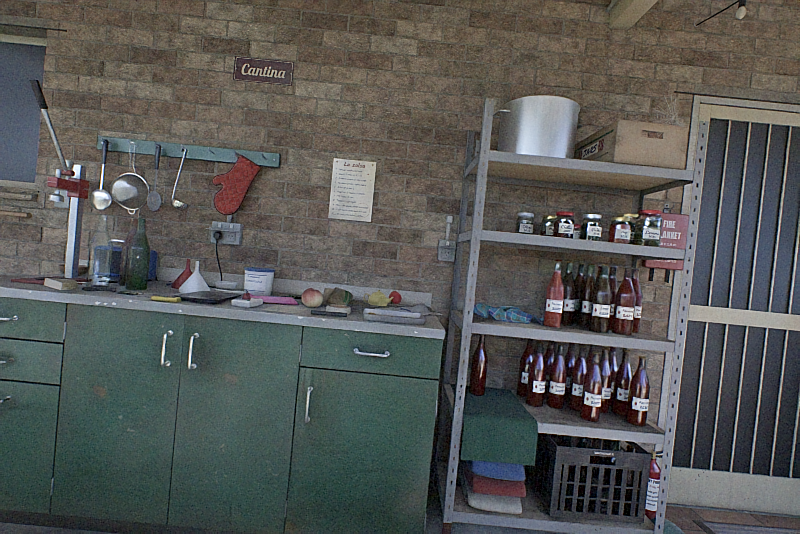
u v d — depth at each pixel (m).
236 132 1.954
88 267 1.867
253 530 1.388
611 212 1.968
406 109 1.953
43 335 1.374
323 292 1.951
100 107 1.955
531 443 1.564
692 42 1.950
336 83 1.955
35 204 1.959
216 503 1.386
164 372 1.377
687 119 1.958
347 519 1.388
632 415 1.659
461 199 1.939
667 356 1.974
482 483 1.610
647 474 1.617
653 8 1.947
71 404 1.379
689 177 1.563
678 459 2.002
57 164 1.958
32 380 1.377
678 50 1.950
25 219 1.962
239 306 1.418
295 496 1.386
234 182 1.892
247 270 1.738
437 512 1.761
